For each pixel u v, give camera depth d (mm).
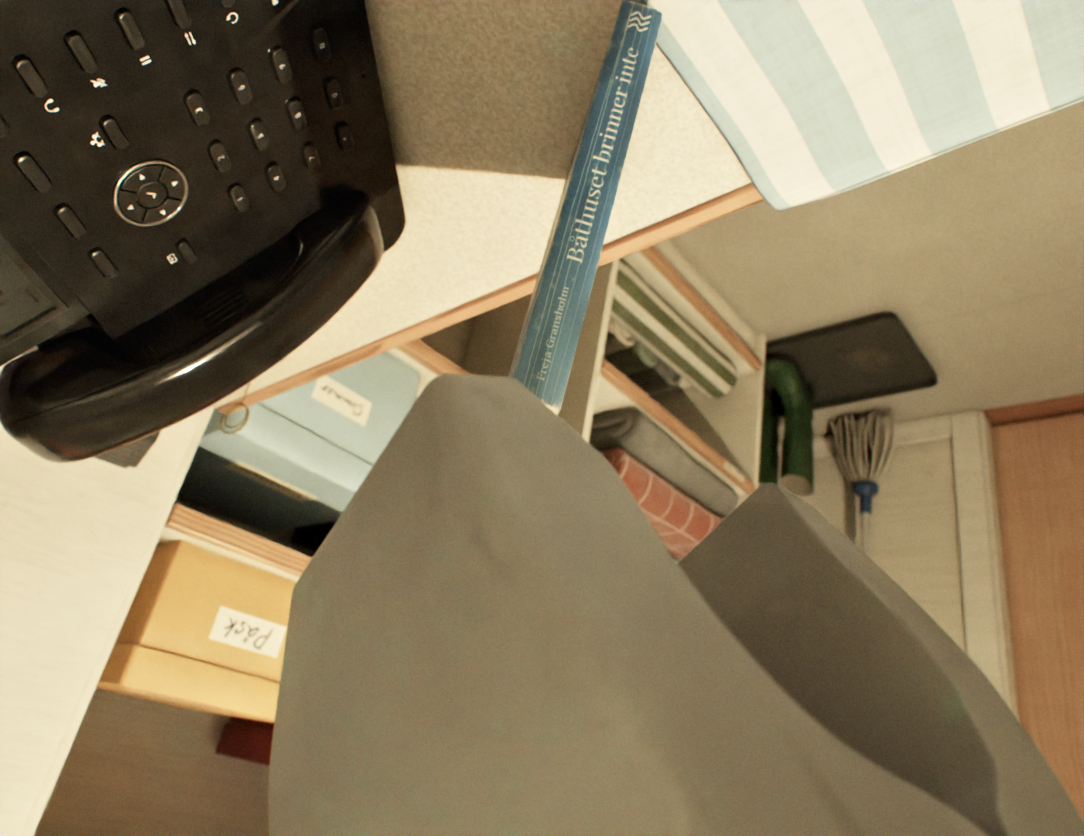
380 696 99
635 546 93
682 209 409
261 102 320
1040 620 1834
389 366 1047
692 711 74
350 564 119
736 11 303
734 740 75
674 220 418
